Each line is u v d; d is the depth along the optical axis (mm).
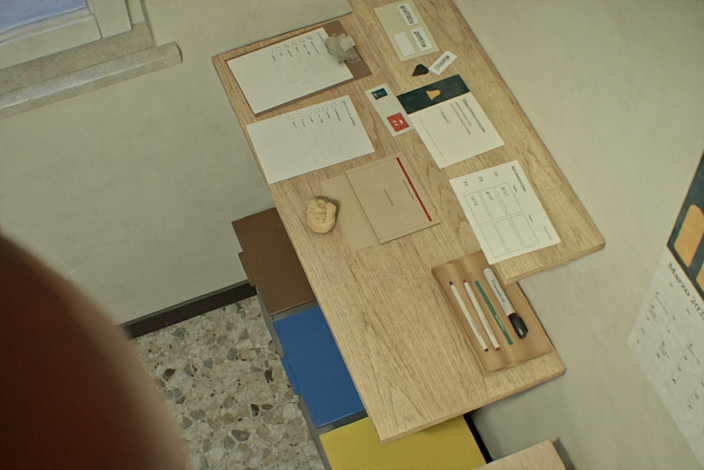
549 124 1536
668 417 1476
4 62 2085
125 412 332
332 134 2069
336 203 1981
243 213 2712
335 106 2106
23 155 2260
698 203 1211
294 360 2439
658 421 1512
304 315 2501
